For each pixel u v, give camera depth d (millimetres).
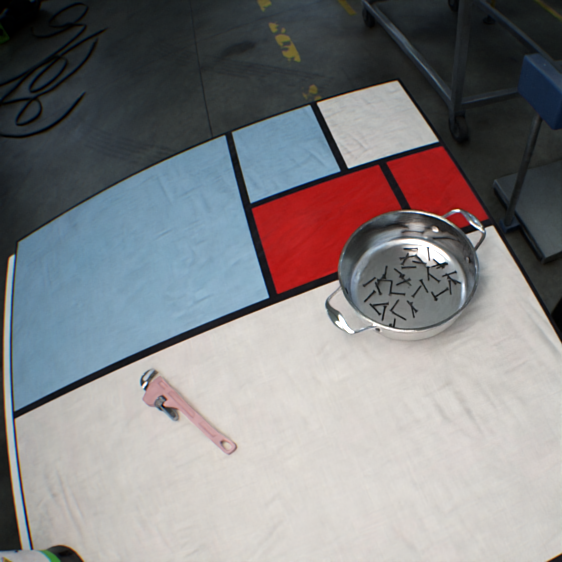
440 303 940
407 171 1078
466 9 1459
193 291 951
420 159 1094
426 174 1075
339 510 786
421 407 861
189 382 872
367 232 929
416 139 1122
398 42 2194
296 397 865
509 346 909
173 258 985
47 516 741
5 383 857
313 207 1036
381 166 1084
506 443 835
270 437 834
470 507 790
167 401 833
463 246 919
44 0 3319
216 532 761
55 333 909
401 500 795
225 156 1106
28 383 858
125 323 921
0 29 2891
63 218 1047
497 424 849
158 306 937
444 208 1036
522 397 869
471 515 785
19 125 2406
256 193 1054
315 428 843
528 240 1894
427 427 846
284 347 904
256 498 790
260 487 798
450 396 869
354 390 872
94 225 1031
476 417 854
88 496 768
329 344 907
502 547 762
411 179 1069
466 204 1041
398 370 888
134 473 796
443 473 814
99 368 879
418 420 851
